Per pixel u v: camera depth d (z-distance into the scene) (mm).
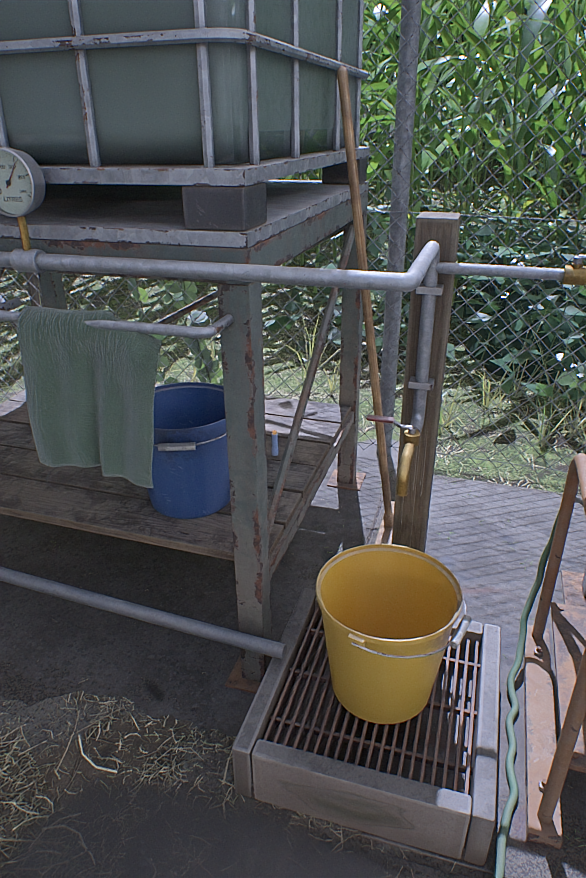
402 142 1936
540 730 1311
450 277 1222
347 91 1377
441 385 1336
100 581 1794
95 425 1165
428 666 1152
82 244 1095
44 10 962
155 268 1014
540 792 1188
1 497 1608
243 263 1021
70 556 1899
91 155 1031
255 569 1307
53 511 1548
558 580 1780
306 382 1584
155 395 1578
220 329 1022
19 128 1062
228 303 1060
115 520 1511
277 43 1016
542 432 2555
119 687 1454
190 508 1492
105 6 933
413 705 1207
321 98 1370
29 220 1161
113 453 1160
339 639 1147
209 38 891
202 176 978
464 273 1184
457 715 1336
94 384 1121
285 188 1670
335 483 2260
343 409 2083
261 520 1265
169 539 1440
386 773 1113
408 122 1911
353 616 1359
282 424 1983
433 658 1146
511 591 1741
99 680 1473
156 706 1406
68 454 1191
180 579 1800
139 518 1518
